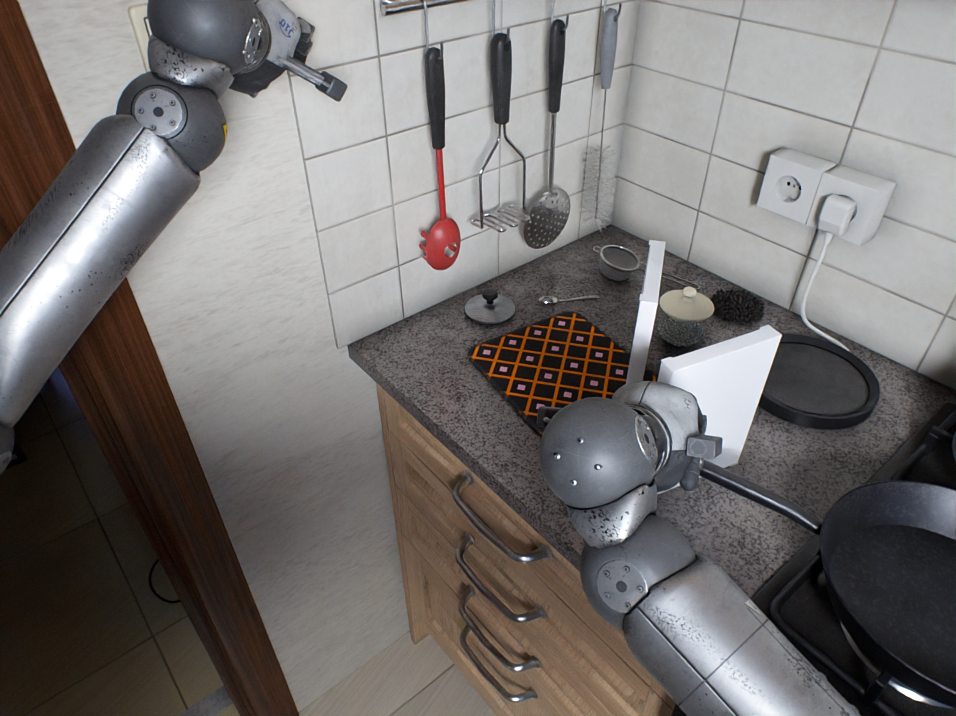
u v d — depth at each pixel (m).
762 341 0.706
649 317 0.769
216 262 0.834
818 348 0.990
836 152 0.933
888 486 0.689
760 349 0.713
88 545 1.821
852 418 0.872
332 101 0.820
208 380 0.911
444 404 0.927
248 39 0.491
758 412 0.909
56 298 0.460
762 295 1.119
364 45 0.812
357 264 0.967
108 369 0.797
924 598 0.636
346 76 0.816
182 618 1.656
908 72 0.827
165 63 0.470
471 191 1.041
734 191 1.081
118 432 0.848
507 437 0.877
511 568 0.990
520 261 1.199
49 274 0.455
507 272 1.190
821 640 0.654
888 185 0.878
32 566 1.772
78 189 0.458
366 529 1.309
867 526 0.700
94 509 1.917
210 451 0.972
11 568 1.767
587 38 1.040
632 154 1.211
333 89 0.617
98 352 0.779
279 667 1.334
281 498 1.114
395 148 0.912
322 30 0.770
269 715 1.385
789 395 0.912
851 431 0.880
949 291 0.892
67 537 1.842
